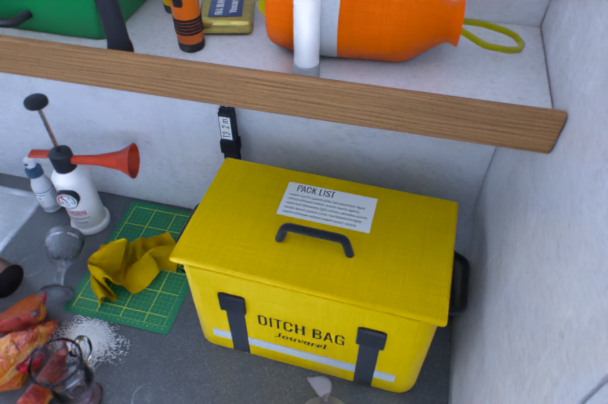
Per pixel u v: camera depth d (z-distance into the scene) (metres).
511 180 0.704
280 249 0.764
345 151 0.933
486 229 0.813
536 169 0.592
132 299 1.006
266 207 0.822
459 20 0.573
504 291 0.636
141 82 0.610
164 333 0.955
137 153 1.035
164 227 1.133
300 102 0.574
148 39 0.670
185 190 1.129
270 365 0.914
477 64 0.626
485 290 0.742
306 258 0.752
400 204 0.825
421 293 0.710
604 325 0.355
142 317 0.979
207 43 0.663
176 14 0.610
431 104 0.534
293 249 0.764
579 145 0.466
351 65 0.626
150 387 0.888
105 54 0.594
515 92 0.585
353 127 0.889
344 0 0.564
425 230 0.788
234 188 0.852
